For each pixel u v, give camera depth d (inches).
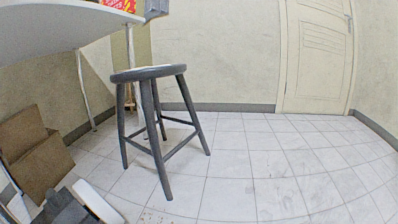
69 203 6.58
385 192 6.81
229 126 37.71
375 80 22.88
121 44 42.17
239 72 41.11
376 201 7.09
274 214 13.72
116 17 16.88
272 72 39.24
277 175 20.18
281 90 40.48
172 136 33.92
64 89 25.81
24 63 10.53
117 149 28.30
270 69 38.99
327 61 33.37
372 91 25.25
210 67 41.89
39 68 15.84
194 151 28.15
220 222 13.85
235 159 25.23
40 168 11.28
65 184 15.43
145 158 25.91
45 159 13.02
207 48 39.57
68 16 9.02
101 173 20.55
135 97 27.97
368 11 15.06
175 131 36.25
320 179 16.98
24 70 11.04
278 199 15.82
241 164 23.81
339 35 28.00
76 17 10.54
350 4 20.08
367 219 5.92
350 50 28.64
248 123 38.80
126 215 13.76
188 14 35.67
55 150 16.01
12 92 8.24
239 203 16.33
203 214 15.09
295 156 23.81
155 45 41.15
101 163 23.19
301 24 30.81
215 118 42.95
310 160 21.86
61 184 15.02
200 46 39.60
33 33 6.11
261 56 37.90
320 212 11.60
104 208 9.22
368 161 15.58
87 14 11.44
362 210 7.83
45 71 18.07
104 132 35.92
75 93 30.25
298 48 34.39
